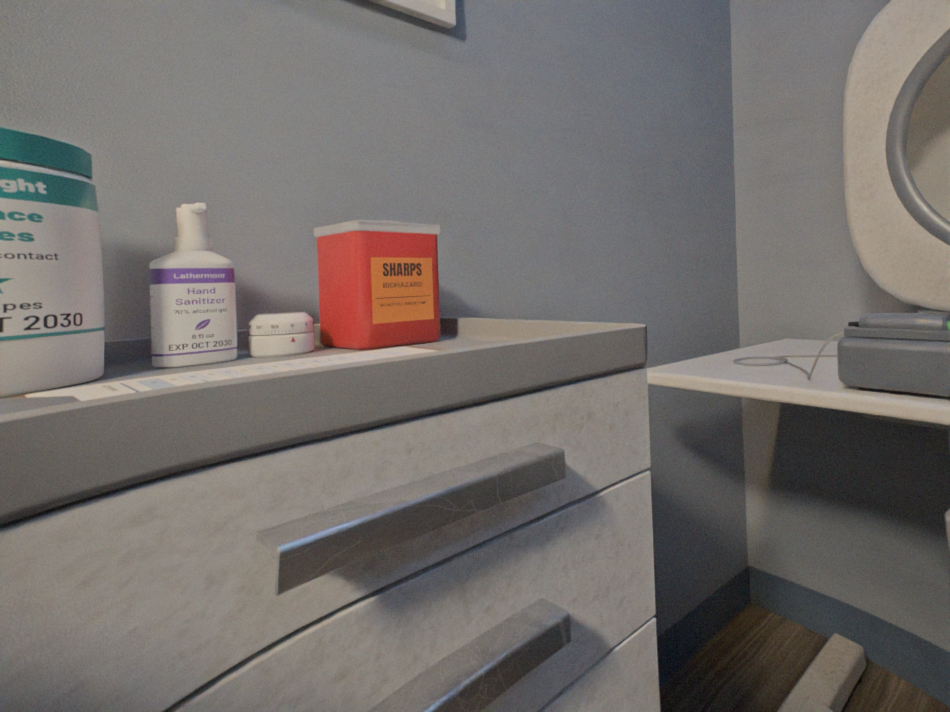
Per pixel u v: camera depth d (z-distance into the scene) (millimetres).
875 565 1378
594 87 1189
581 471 484
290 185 756
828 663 1294
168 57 673
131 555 272
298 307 759
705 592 1444
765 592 1565
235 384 293
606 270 1204
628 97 1269
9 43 607
